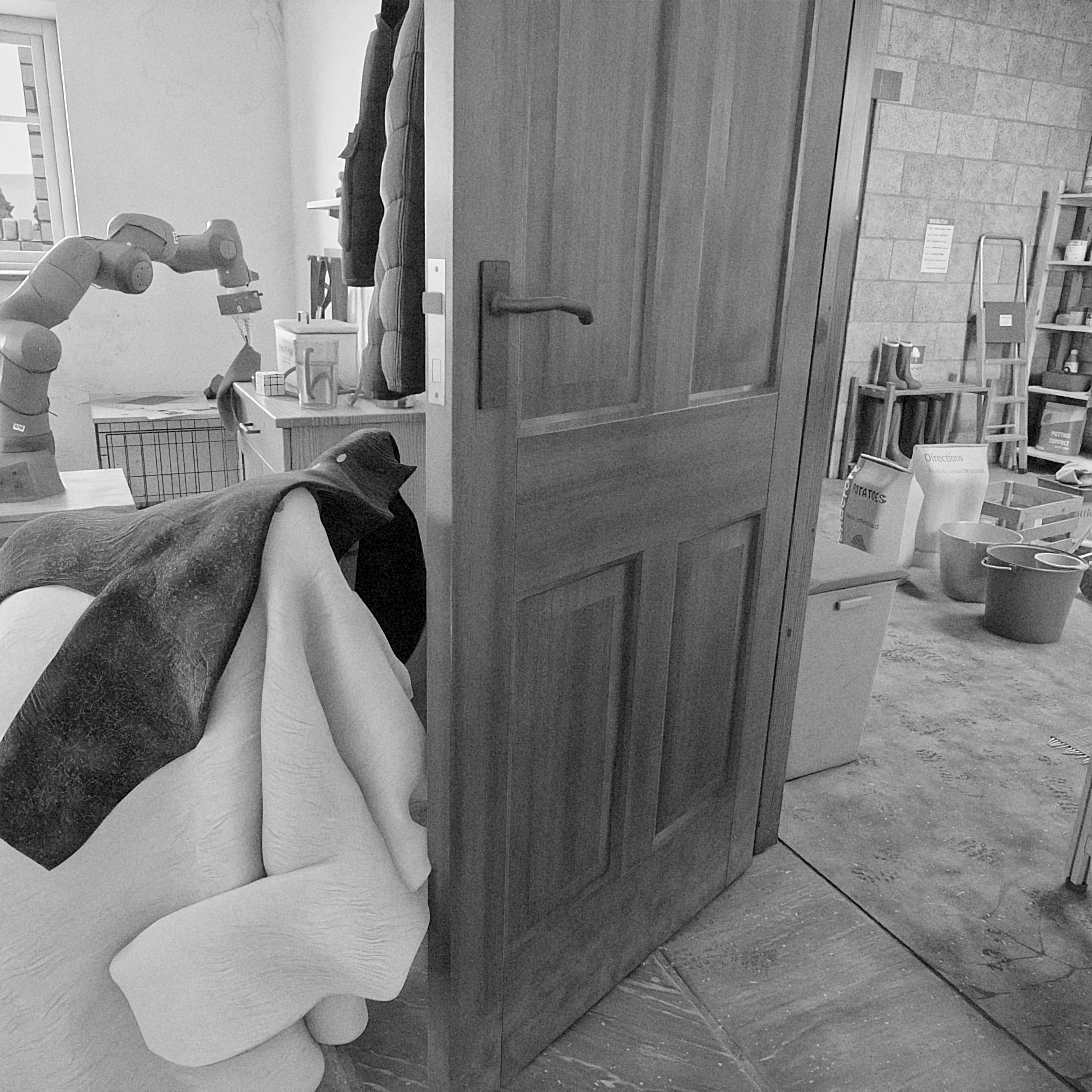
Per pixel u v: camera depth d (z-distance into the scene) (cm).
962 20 495.5
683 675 154.4
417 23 109.8
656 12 113.4
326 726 111.5
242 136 358.7
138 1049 125.6
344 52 287.6
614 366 122.0
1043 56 527.5
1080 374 570.1
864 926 178.1
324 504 123.4
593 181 111.0
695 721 161.3
